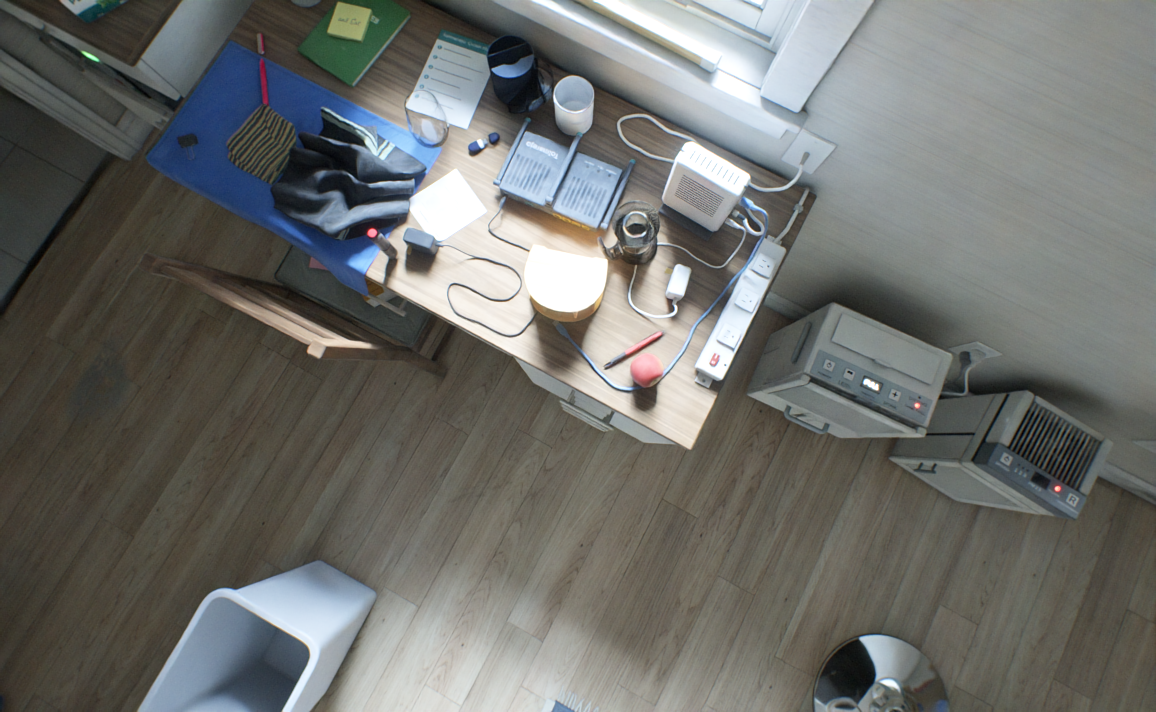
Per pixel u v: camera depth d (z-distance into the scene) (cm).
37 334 191.2
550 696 172.9
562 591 177.8
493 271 116.9
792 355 147.6
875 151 102.7
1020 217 99.8
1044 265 108.0
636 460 184.3
